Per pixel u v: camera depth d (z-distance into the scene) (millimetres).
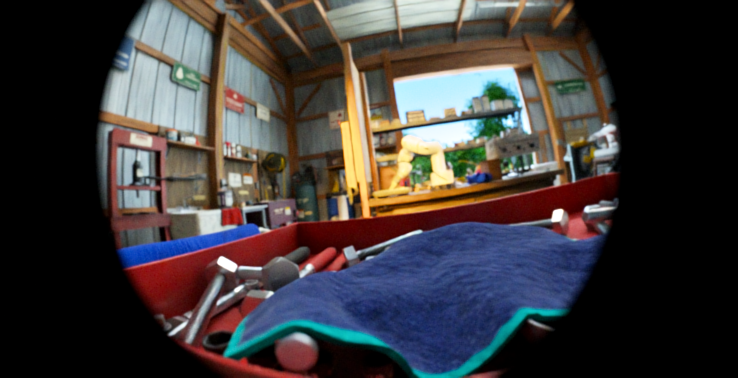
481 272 167
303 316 101
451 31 4533
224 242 362
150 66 1861
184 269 218
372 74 4877
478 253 215
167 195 1939
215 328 181
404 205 1463
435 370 103
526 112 4174
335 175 4740
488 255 201
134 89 1678
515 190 1341
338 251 497
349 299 165
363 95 2108
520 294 122
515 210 430
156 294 172
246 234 427
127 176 1558
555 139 3789
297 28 4187
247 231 436
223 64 2856
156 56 1897
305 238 515
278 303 126
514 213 430
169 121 2117
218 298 204
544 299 116
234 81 3347
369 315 149
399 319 147
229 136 3139
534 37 4180
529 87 4236
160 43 1968
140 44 1682
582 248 154
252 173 3494
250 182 3407
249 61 3783
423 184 2043
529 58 4056
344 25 4018
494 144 1445
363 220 494
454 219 456
